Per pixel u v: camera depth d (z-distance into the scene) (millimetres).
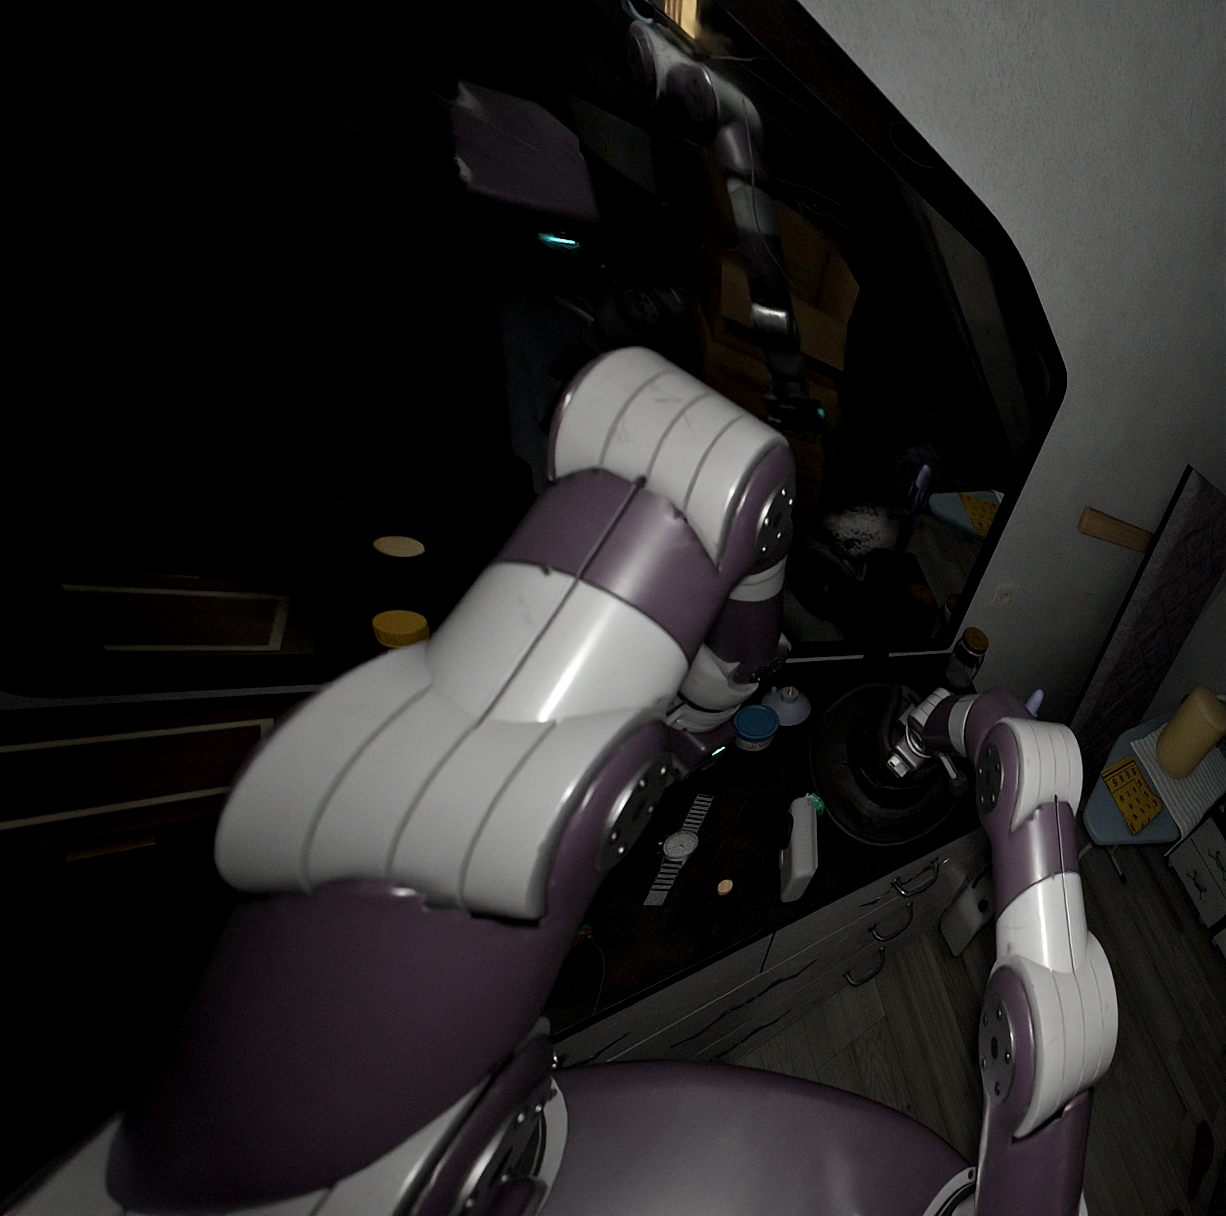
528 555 194
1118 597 1769
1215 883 2377
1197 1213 1607
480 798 171
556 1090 283
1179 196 807
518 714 184
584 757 192
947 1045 1361
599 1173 278
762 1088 344
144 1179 142
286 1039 152
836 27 443
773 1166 327
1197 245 904
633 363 219
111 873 371
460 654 178
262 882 151
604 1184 277
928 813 919
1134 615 1630
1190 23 641
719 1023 790
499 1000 191
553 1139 273
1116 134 672
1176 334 1029
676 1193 293
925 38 486
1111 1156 1511
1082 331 859
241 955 149
